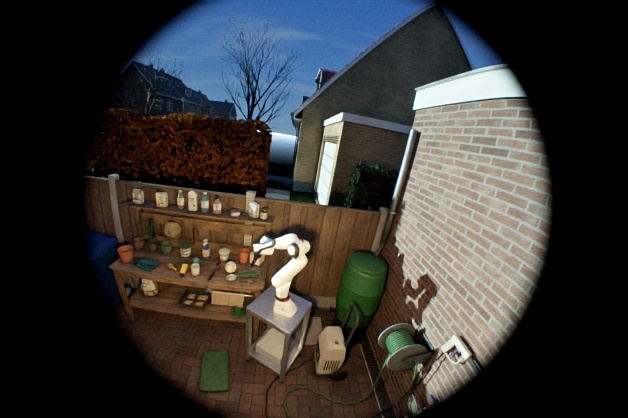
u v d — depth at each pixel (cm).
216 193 218.9
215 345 204.3
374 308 216.0
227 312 218.9
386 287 228.3
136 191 195.4
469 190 134.1
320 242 251.7
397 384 173.1
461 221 138.0
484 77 120.0
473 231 127.1
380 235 254.1
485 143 123.1
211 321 232.1
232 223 228.3
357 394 178.2
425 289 164.8
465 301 123.8
